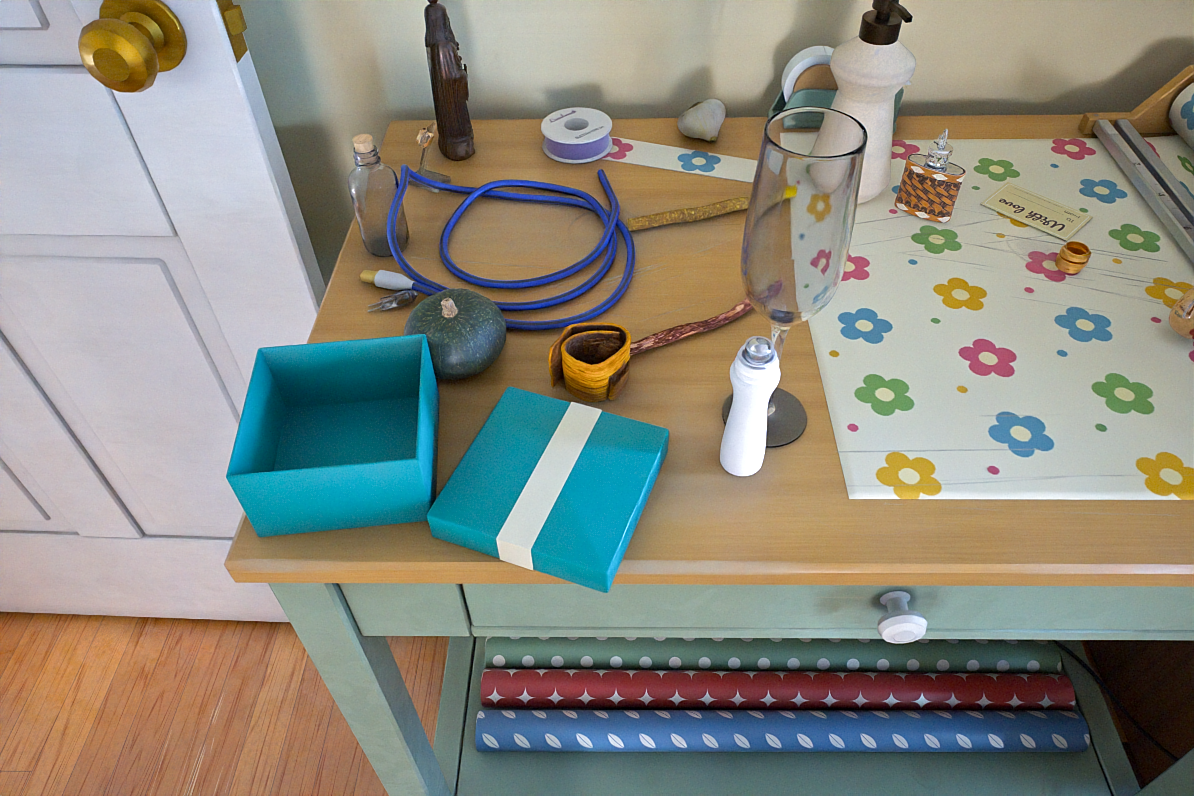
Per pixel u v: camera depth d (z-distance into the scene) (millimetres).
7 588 1280
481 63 879
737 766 981
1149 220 738
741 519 529
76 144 717
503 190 789
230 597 1266
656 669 1040
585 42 861
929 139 838
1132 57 864
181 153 718
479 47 866
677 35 854
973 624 587
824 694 999
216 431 989
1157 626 585
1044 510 530
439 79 772
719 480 550
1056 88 889
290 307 839
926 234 730
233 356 904
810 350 633
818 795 957
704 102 820
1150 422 578
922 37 852
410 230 748
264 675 1269
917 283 685
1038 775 968
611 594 566
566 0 831
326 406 599
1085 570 503
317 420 590
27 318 872
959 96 897
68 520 1136
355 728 715
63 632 1324
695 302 674
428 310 599
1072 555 507
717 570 508
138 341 888
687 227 744
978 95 896
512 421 560
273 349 557
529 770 982
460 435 581
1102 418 581
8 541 1183
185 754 1190
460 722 1022
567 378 595
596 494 517
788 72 812
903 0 826
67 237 799
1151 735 1050
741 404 508
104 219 772
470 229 747
